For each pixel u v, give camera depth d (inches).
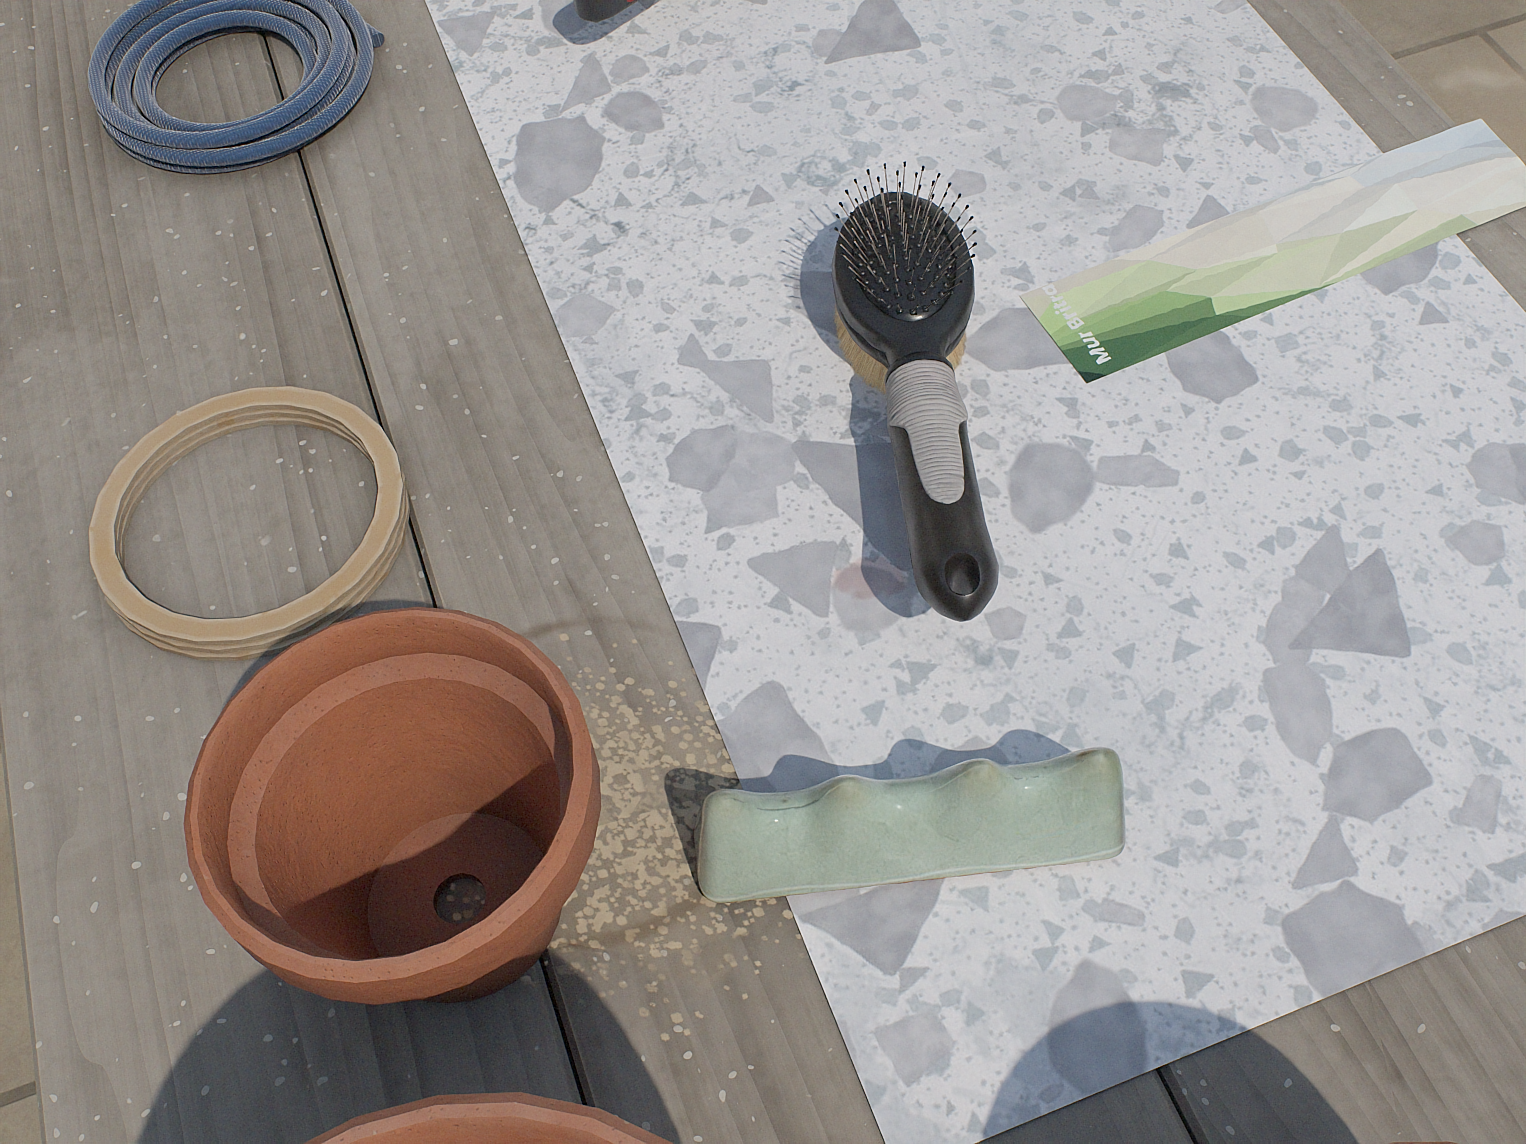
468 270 27.09
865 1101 18.92
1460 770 21.01
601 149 28.63
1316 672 21.93
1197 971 19.61
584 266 26.97
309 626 22.82
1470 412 24.42
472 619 18.18
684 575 23.28
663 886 20.58
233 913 16.25
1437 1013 19.24
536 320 26.36
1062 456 24.25
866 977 19.73
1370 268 26.18
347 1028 19.68
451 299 26.72
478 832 20.90
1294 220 26.88
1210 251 26.55
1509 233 26.61
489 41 30.51
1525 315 25.50
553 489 24.34
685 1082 19.13
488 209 27.93
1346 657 22.05
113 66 29.77
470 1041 19.52
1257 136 28.13
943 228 24.97
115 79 29.47
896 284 23.36
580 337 26.04
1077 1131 18.63
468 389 25.56
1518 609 22.38
